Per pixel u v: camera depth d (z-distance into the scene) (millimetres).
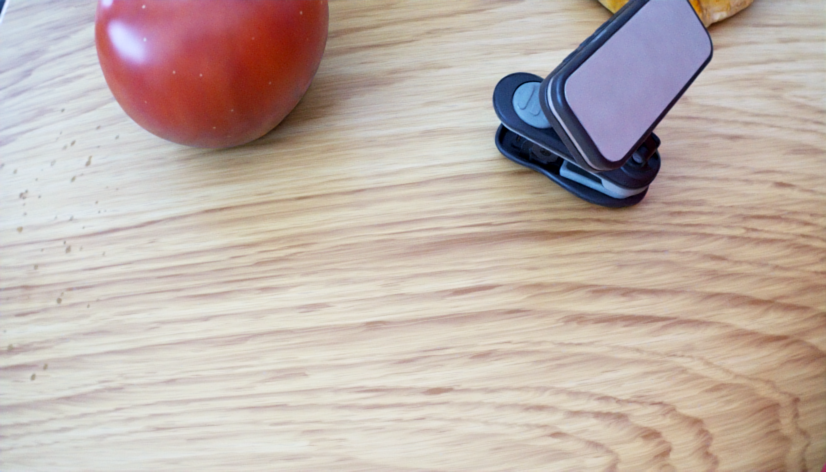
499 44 225
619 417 169
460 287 187
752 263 186
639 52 154
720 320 179
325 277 190
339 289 189
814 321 177
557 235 193
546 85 148
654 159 180
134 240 198
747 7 232
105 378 179
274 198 202
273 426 172
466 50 224
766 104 211
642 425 168
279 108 182
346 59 224
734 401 169
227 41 156
